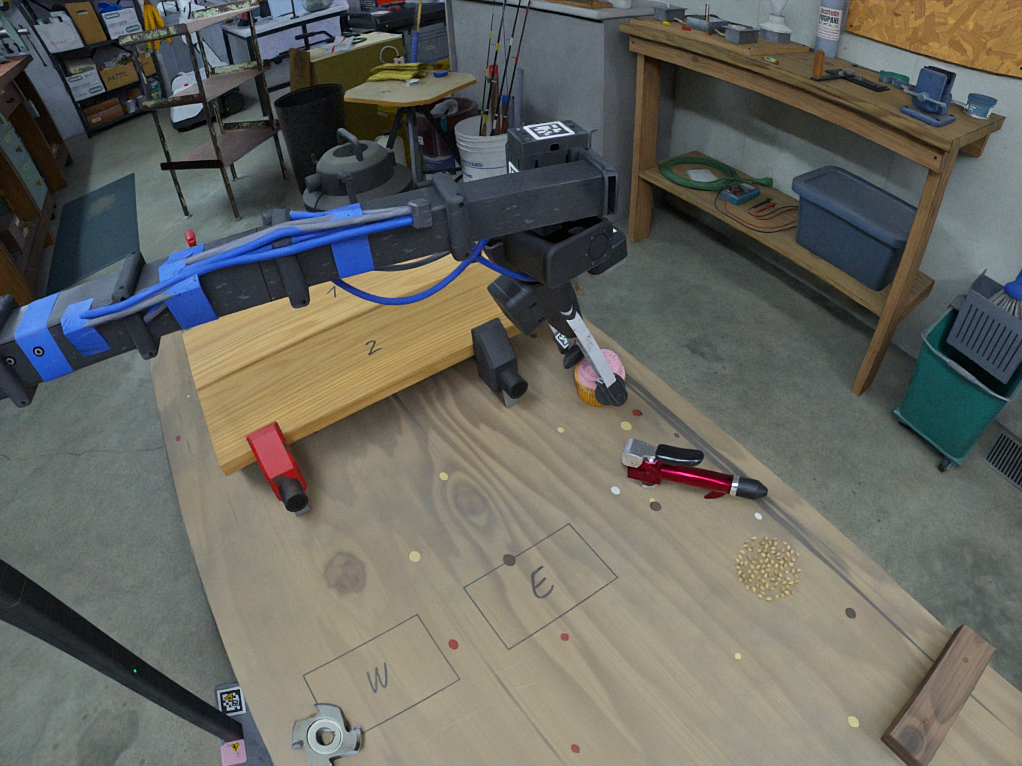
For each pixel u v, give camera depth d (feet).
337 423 2.367
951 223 4.884
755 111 6.443
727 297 6.854
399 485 2.136
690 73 6.983
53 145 12.000
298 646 1.677
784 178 6.574
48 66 14.211
